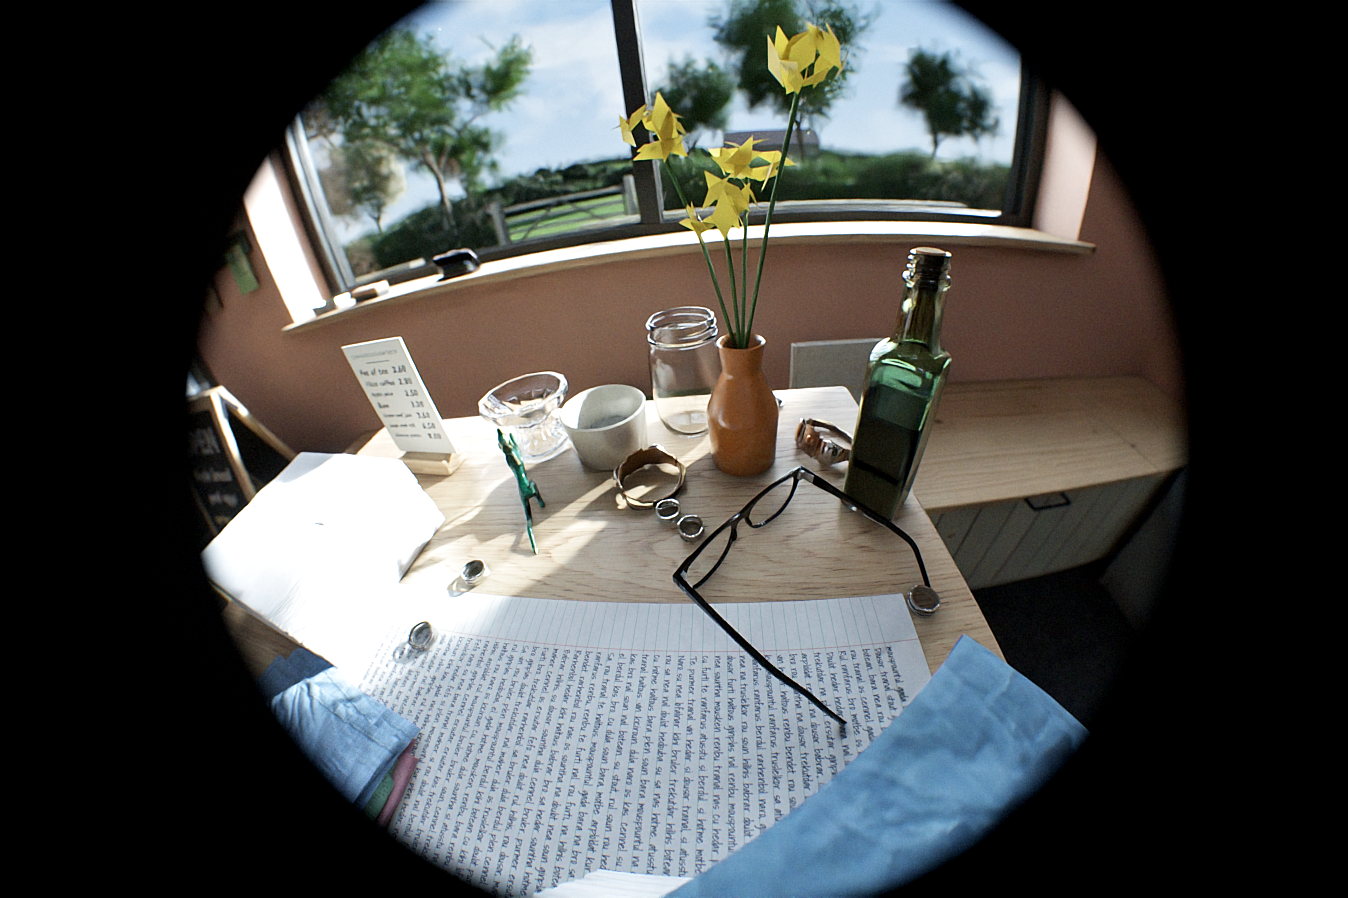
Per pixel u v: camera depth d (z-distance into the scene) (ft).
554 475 1.244
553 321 2.989
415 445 1.307
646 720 0.619
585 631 0.779
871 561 0.849
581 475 1.230
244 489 2.516
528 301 2.885
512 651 0.745
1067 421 2.555
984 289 2.709
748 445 1.056
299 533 0.740
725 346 1.032
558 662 0.722
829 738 0.557
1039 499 2.166
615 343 3.105
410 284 3.058
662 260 2.702
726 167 0.828
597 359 3.193
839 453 1.107
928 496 2.163
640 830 0.466
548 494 1.168
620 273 2.761
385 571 0.869
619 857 0.431
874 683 0.622
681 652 0.725
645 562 0.924
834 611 0.758
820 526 0.957
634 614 0.806
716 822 0.470
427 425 1.227
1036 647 2.414
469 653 0.740
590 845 0.446
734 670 0.683
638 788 0.522
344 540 0.758
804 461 1.174
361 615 0.779
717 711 0.622
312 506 0.821
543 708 0.642
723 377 1.021
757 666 0.685
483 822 0.465
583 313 2.950
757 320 2.969
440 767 0.537
